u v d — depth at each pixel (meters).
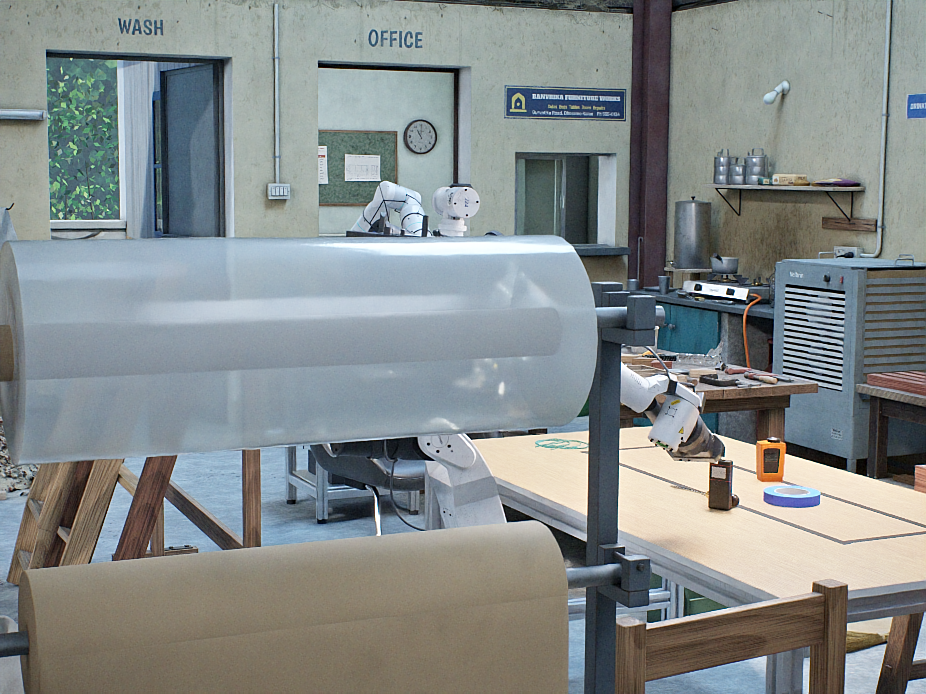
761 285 7.995
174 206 9.345
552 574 1.739
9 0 7.799
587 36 9.180
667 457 4.024
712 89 8.794
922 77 7.157
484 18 8.891
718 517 3.330
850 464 6.785
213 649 1.573
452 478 3.256
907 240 7.297
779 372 7.251
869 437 6.641
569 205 10.177
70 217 13.521
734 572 2.873
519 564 1.729
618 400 1.876
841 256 7.588
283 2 8.387
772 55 8.243
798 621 2.197
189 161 9.051
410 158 12.159
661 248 9.313
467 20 8.848
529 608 1.723
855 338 6.718
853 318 6.725
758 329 7.902
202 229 8.904
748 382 5.303
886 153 7.413
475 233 9.018
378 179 12.029
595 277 9.385
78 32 7.956
